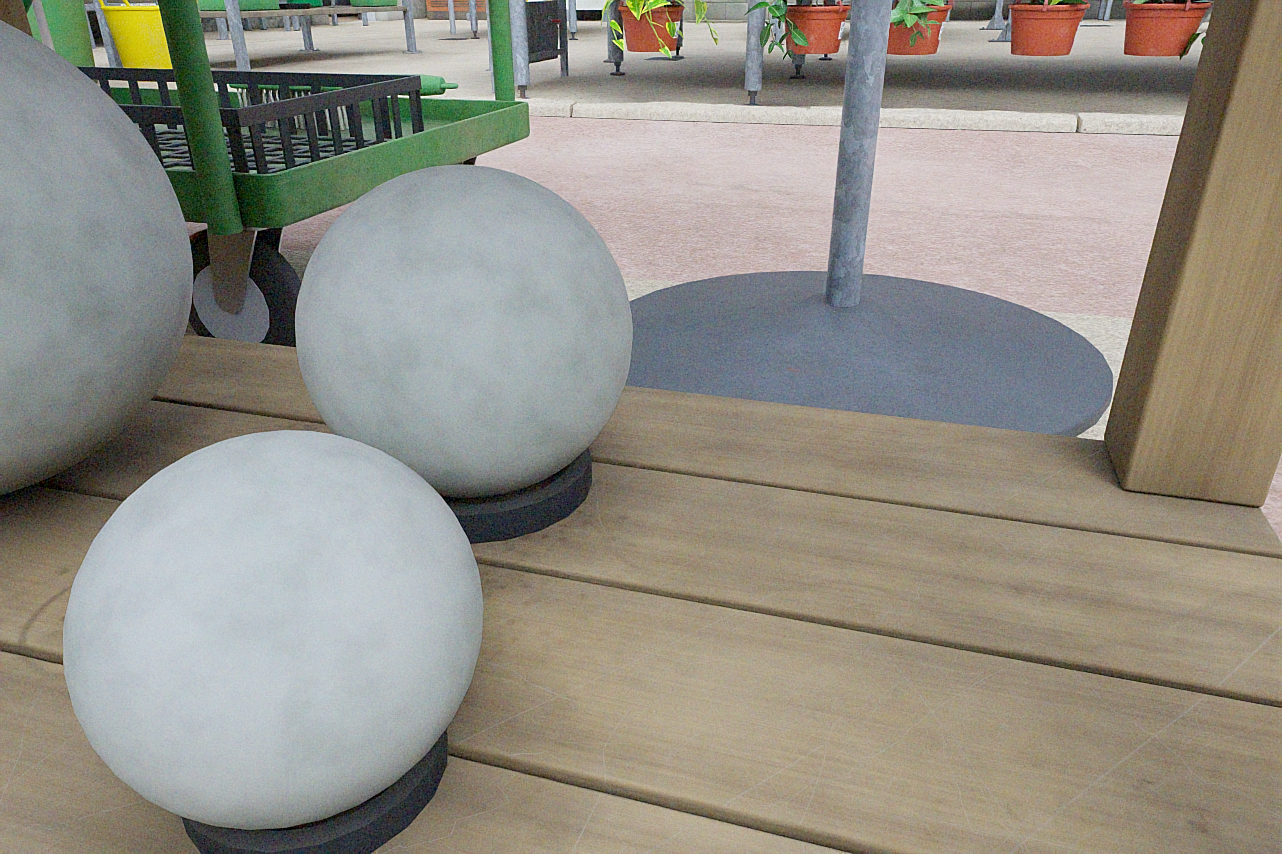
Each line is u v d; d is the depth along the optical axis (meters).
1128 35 2.181
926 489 0.443
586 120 2.353
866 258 1.156
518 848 0.260
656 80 3.320
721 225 1.320
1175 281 0.396
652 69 3.769
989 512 0.425
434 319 0.341
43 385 0.359
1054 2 2.166
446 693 0.243
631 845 0.261
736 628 0.348
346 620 0.218
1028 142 1.982
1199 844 0.261
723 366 0.775
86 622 0.218
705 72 3.624
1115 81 3.131
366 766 0.229
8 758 0.293
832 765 0.287
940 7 2.230
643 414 0.523
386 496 0.240
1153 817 0.269
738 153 1.877
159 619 0.209
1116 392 0.473
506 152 1.911
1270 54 0.351
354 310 0.348
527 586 0.373
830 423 0.510
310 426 0.511
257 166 0.745
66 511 0.430
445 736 0.290
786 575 0.379
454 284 0.342
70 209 0.353
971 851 0.259
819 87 3.065
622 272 1.107
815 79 3.328
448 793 0.278
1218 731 0.300
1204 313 0.396
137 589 0.213
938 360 0.774
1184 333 0.402
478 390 0.348
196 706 0.208
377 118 0.910
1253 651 0.336
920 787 0.279
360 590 0.221
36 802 0.277
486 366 0.346
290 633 0.211
